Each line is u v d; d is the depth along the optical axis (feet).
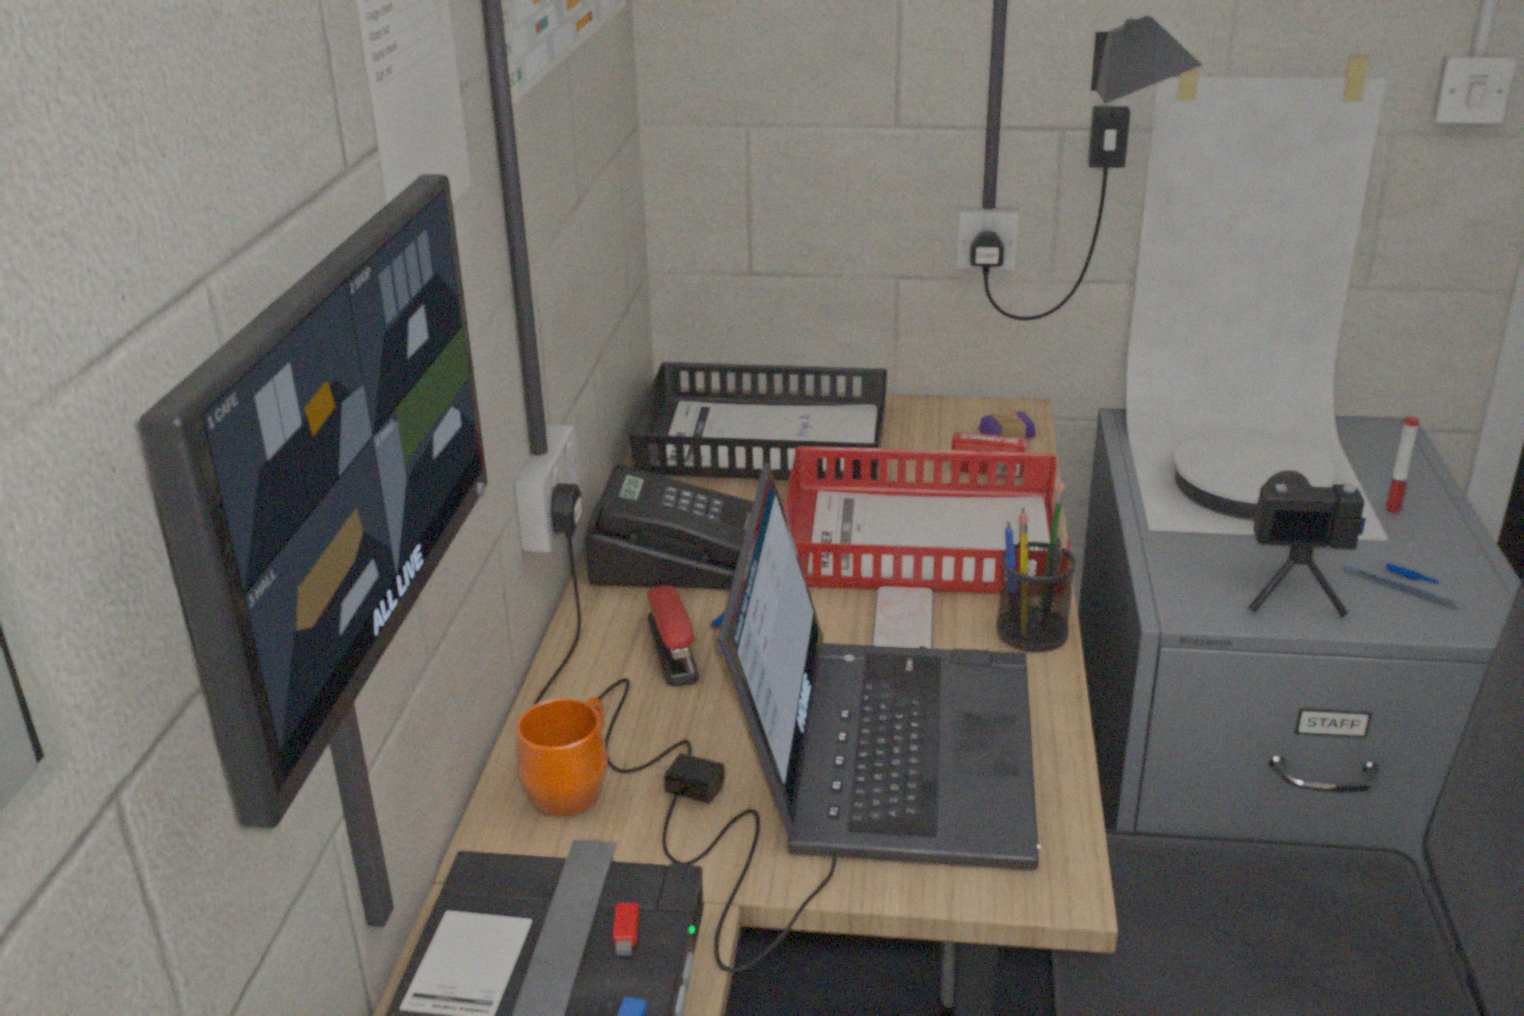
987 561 5.837
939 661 5.167
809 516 6.212
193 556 2.499
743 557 4.410
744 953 7.234
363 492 3.139
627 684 5.161
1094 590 7.158
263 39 3.087
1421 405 7.112
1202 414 7.055
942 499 6.308
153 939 2.790
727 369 7.188
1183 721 5.721
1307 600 5.702
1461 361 6.981
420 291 3.434
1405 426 6.117
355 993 3.816
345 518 3.048
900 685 5.044
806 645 4.969
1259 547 6.066
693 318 7.346
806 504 6.306
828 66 6.660
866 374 7.112
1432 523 6.215
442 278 3.582
